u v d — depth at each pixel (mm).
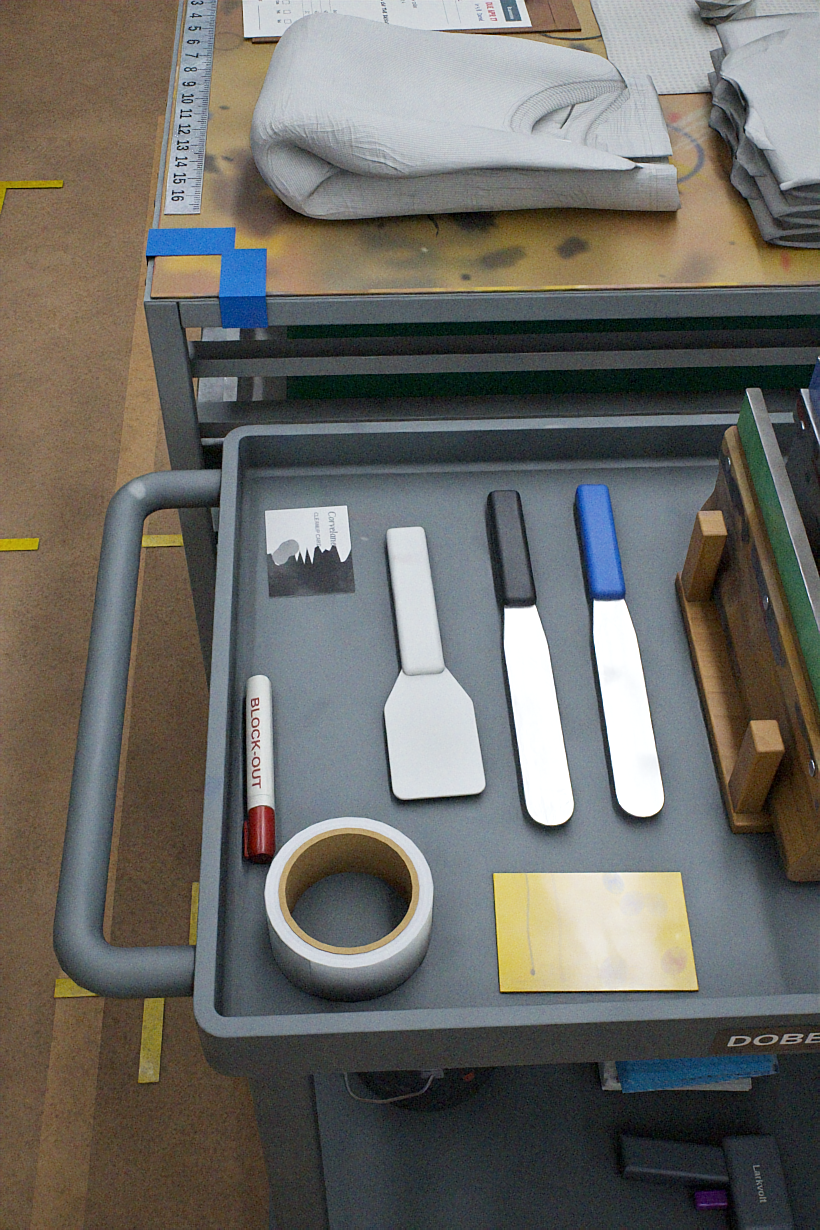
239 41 1334
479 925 864
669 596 1038
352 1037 784
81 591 2107
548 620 1021
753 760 857
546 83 1203
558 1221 1367
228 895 873
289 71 1128
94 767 894
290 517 1083
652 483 1114
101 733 911
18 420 2346
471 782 921
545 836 905
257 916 866
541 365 1188
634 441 1111
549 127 1207
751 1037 810
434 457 1114
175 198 1164
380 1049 799
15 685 1992
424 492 1104
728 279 1106
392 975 819
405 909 870
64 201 2752
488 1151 1410
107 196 2765
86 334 2492
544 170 1117
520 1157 1406
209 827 860
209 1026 779
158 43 3148
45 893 1782
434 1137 1418
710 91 1283
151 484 1059
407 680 974
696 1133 1424
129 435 2326
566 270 1111
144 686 1994
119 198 2761
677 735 957
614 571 1029
